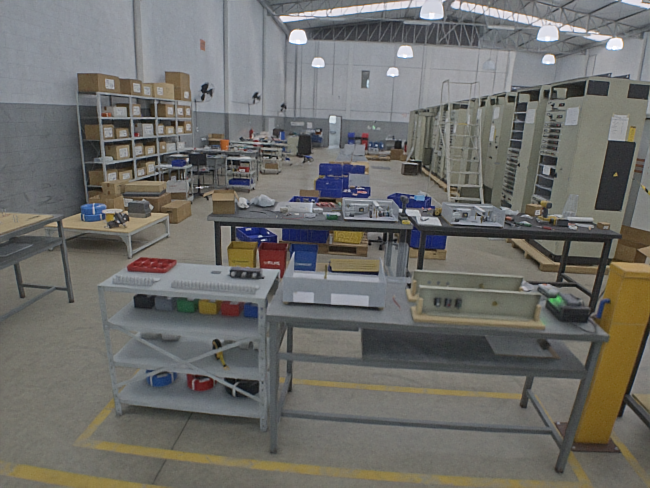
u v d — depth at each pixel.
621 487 1.964
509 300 1.908
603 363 2.112
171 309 2.365
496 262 5.417
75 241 5.495
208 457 2.096
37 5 5.564
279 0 18.664
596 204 4.900
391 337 2.133
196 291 2.107
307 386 2.725
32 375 2.646
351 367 2.962
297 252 3.947
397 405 2.573
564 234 3.719
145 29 8.367
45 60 5.847
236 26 14.996
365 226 3.718
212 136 12.932
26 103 5.564
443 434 2.334
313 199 6.311
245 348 2.455
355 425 2.385
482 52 24.156
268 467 2.056
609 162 4.750
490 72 24.439
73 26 6.378
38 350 2.936
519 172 6.390
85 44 6.725
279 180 11.683
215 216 3.697
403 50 15.521
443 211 4.022
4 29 5.046
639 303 2.004
